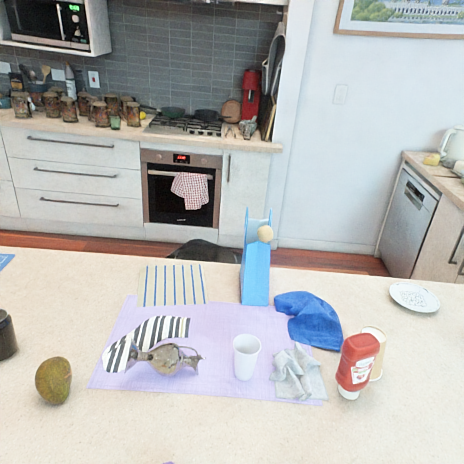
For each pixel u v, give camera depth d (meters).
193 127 2.872
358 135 2.841
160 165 2.843
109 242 3.154
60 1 2.582
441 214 2.328
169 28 2.961
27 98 2.732
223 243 3.213
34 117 2.845
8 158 2.867
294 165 2.961
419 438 0.887
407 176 2.788
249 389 0.947
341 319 1.198
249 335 0.966
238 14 2.904
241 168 2.842
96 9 2.711
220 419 0.877
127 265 1.355
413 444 0.873
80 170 2.891
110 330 1.083
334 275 1.402
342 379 0.921
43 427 0.840
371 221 3.170
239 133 2.982
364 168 2.958
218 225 3.098
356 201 3.089
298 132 2.841
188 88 3.153
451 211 2.232
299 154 2.919
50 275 1.278
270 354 1.049
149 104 3.222
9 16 2.637
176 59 3.056
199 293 1.249
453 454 0.866
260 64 3.054
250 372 0.954
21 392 0.907
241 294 1.250
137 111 2.838
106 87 3.173
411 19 2.491
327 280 1.371
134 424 0.854
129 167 2.866
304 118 2.793
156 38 2.995
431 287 1.389
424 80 2.663
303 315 1.139
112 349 1.019
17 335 1.050
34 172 2.911
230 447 0.826
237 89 3.144
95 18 2.699
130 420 0.861
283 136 2.807
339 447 0.848
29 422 0.848
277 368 0.973
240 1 2.696
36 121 2.765
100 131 2.722
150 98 3.199
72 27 2.645
